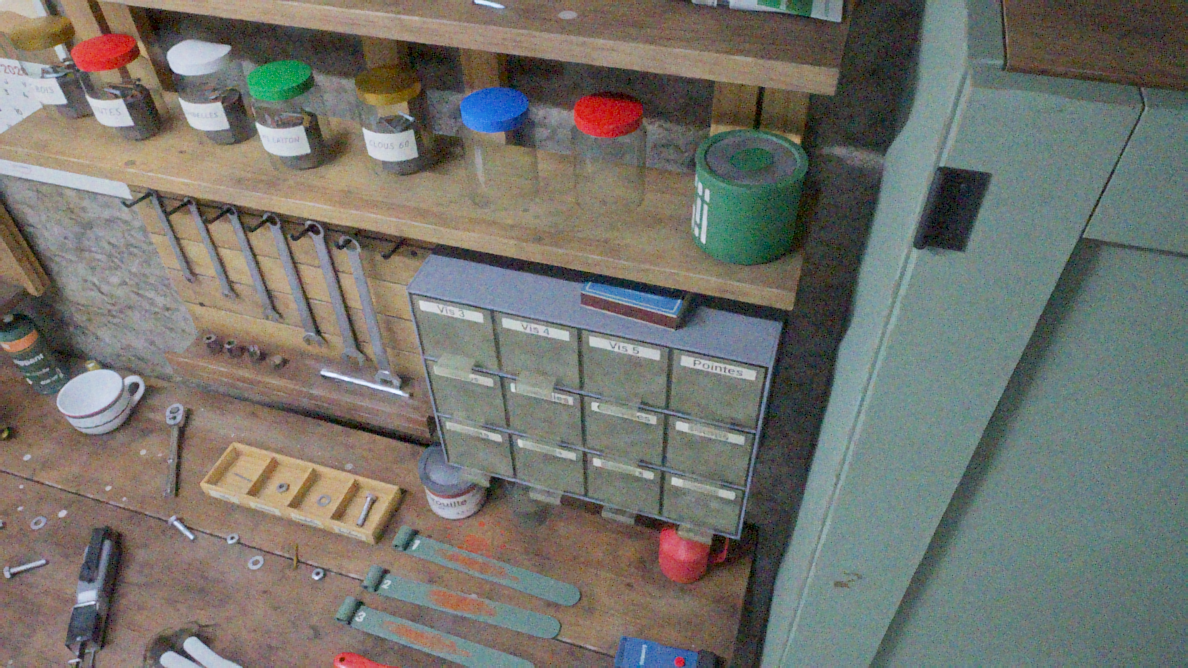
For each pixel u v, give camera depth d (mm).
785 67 600
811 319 1038
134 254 1411
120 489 1452
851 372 694
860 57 801
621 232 834
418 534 1374
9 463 1499
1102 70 392
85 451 1515
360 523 1374
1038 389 511
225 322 1359
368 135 871
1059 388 505
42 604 1299
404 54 937
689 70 624
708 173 750
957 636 717
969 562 644
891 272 537
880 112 832
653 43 624
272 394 1291
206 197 928
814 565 704
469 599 1284
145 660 1230
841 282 983
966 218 438
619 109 797
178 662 1212
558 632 1244
